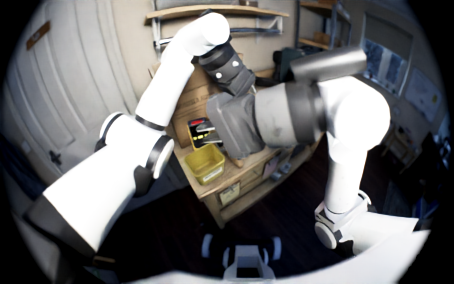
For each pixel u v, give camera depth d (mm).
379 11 550
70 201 66
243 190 712
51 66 258
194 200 1286
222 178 477
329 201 194
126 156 173
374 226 101
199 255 890
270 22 833
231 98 237
